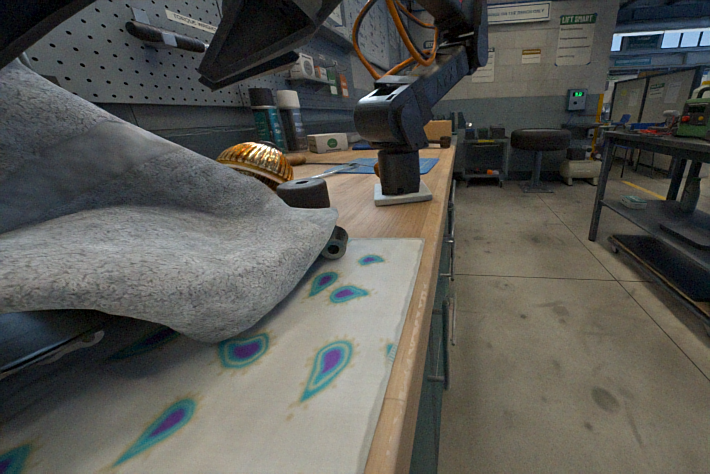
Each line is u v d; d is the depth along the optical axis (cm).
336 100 130.8
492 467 71.7
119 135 14.6
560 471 70.4
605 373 96.0
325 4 21.2
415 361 12.5
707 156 101.5
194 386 11.2
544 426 80.6
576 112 328.3
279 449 9.0
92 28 44.2
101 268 9.1
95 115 14.2
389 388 11.0
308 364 12.1
